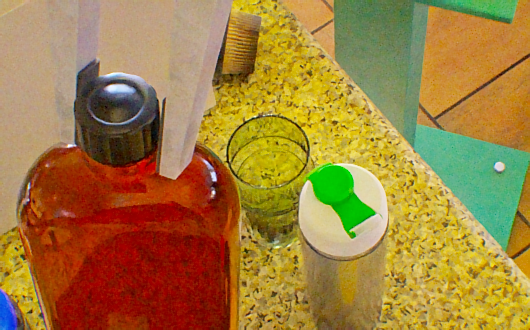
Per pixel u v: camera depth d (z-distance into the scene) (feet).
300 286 3.009
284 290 3.007
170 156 1.304
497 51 6.831
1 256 3.127
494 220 6.231
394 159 3.176
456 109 6.653
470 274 2.986
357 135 3.225
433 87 6.742
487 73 6.759
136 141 1.271
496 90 6.695
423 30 4.562
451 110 6.652
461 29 6.932
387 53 4.348
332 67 3.355
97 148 1.277
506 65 6.776
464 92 6.706
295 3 7.135
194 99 1.251
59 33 1.272
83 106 1.275
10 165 2.920
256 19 3.252
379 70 4.477
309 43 3.404
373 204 2.361
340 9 4.197
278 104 3.299
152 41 2.875
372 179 2.391
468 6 3.287
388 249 3.041
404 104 4.641
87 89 1.292
